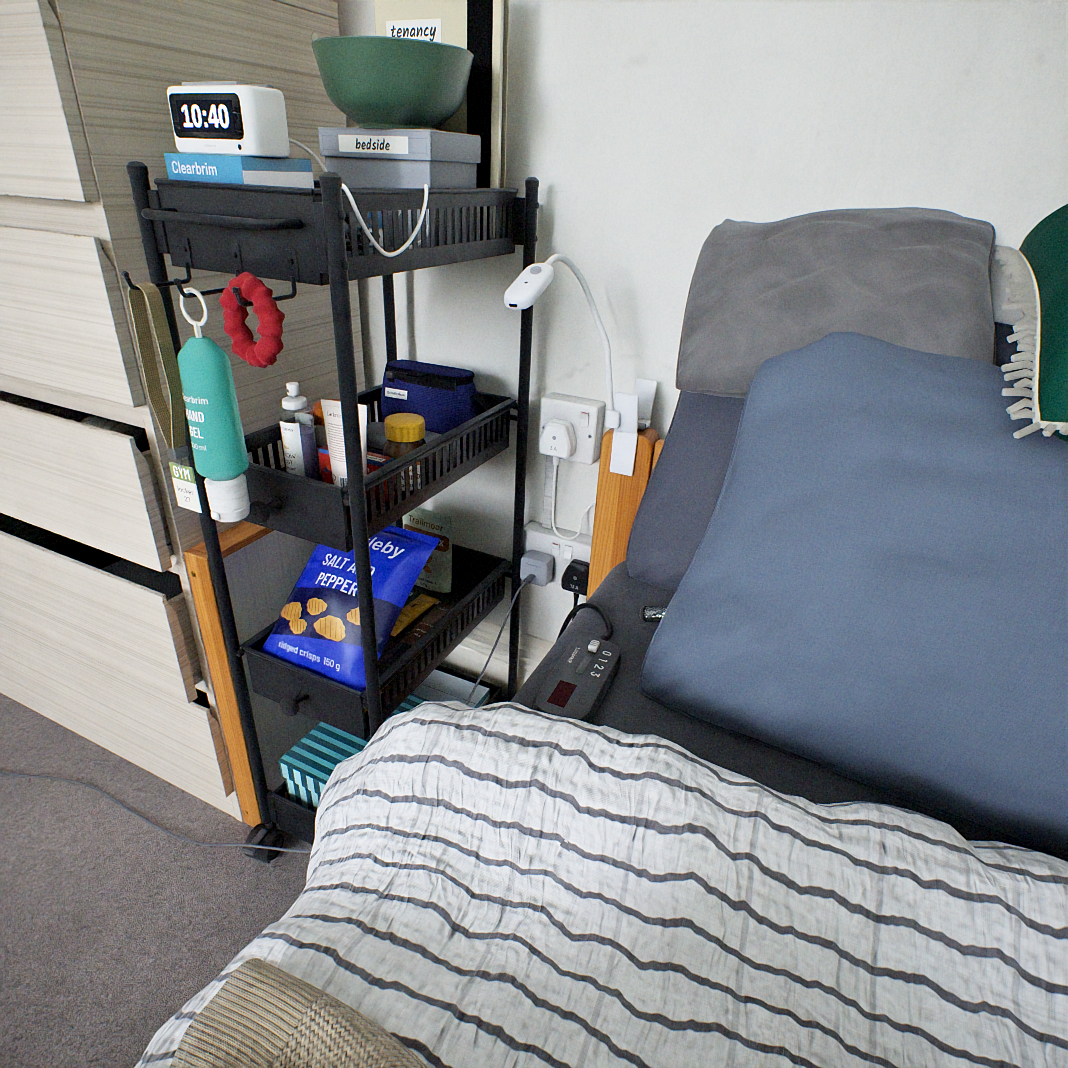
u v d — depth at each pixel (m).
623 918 0.423
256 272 0.617
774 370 0.637
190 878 1.011
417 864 0.446
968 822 0.539
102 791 1.138
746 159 0.771
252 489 0.742
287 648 0.859
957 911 0.398
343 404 0.623
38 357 0.801
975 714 0.480
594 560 0.987
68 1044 0.818
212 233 0.621
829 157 0.736
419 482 0.832
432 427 0.959
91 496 0.847
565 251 0.904
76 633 1.000
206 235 0.625
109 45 0.649
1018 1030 0.368
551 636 1.188
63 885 0.994
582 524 1.066
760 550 0.568
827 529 0.541
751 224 0.727
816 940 0.398
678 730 0.628
